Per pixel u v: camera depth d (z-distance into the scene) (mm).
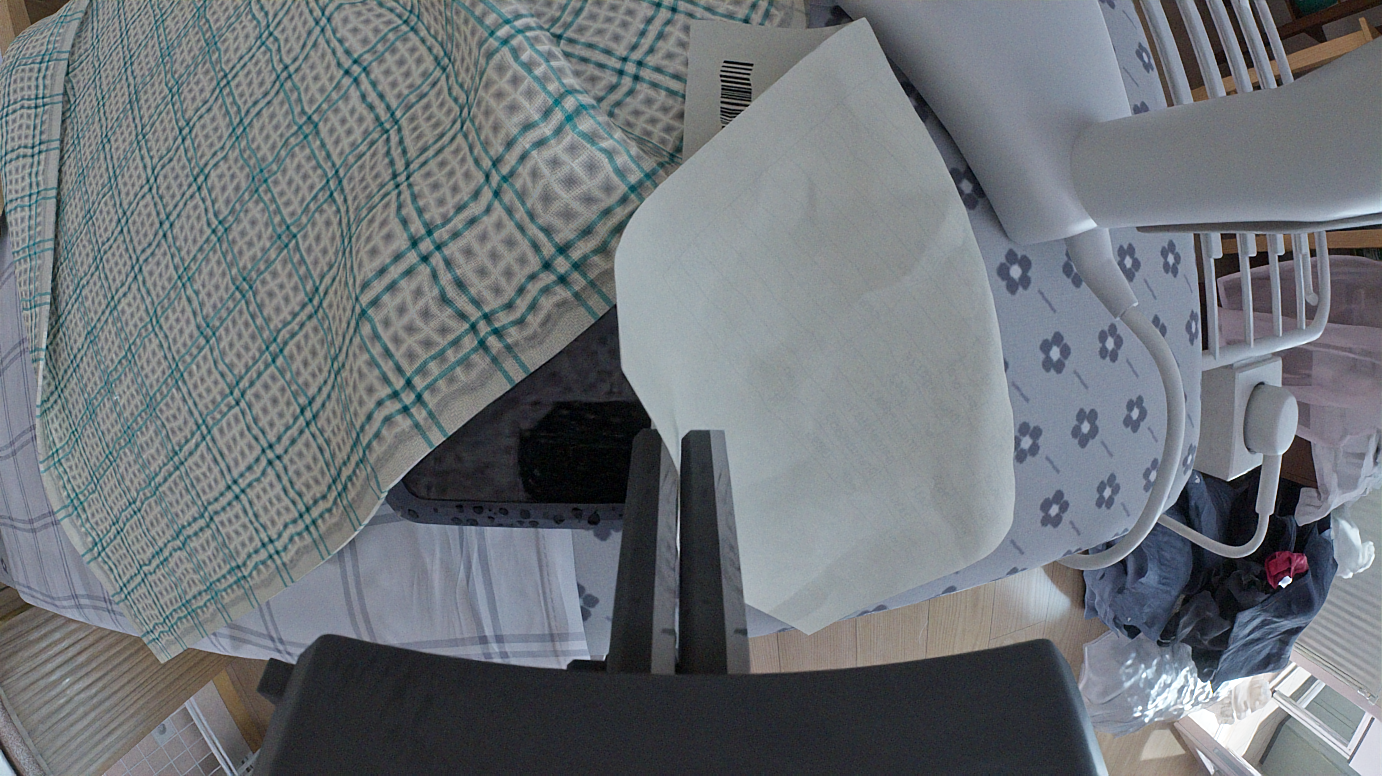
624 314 93
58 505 154
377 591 166
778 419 137
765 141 122
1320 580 562
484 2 110
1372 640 495
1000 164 127
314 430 159
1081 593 1112
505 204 126
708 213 124
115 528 172
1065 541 166
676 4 142
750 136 122
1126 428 159
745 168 123
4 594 331
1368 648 503
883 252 123
